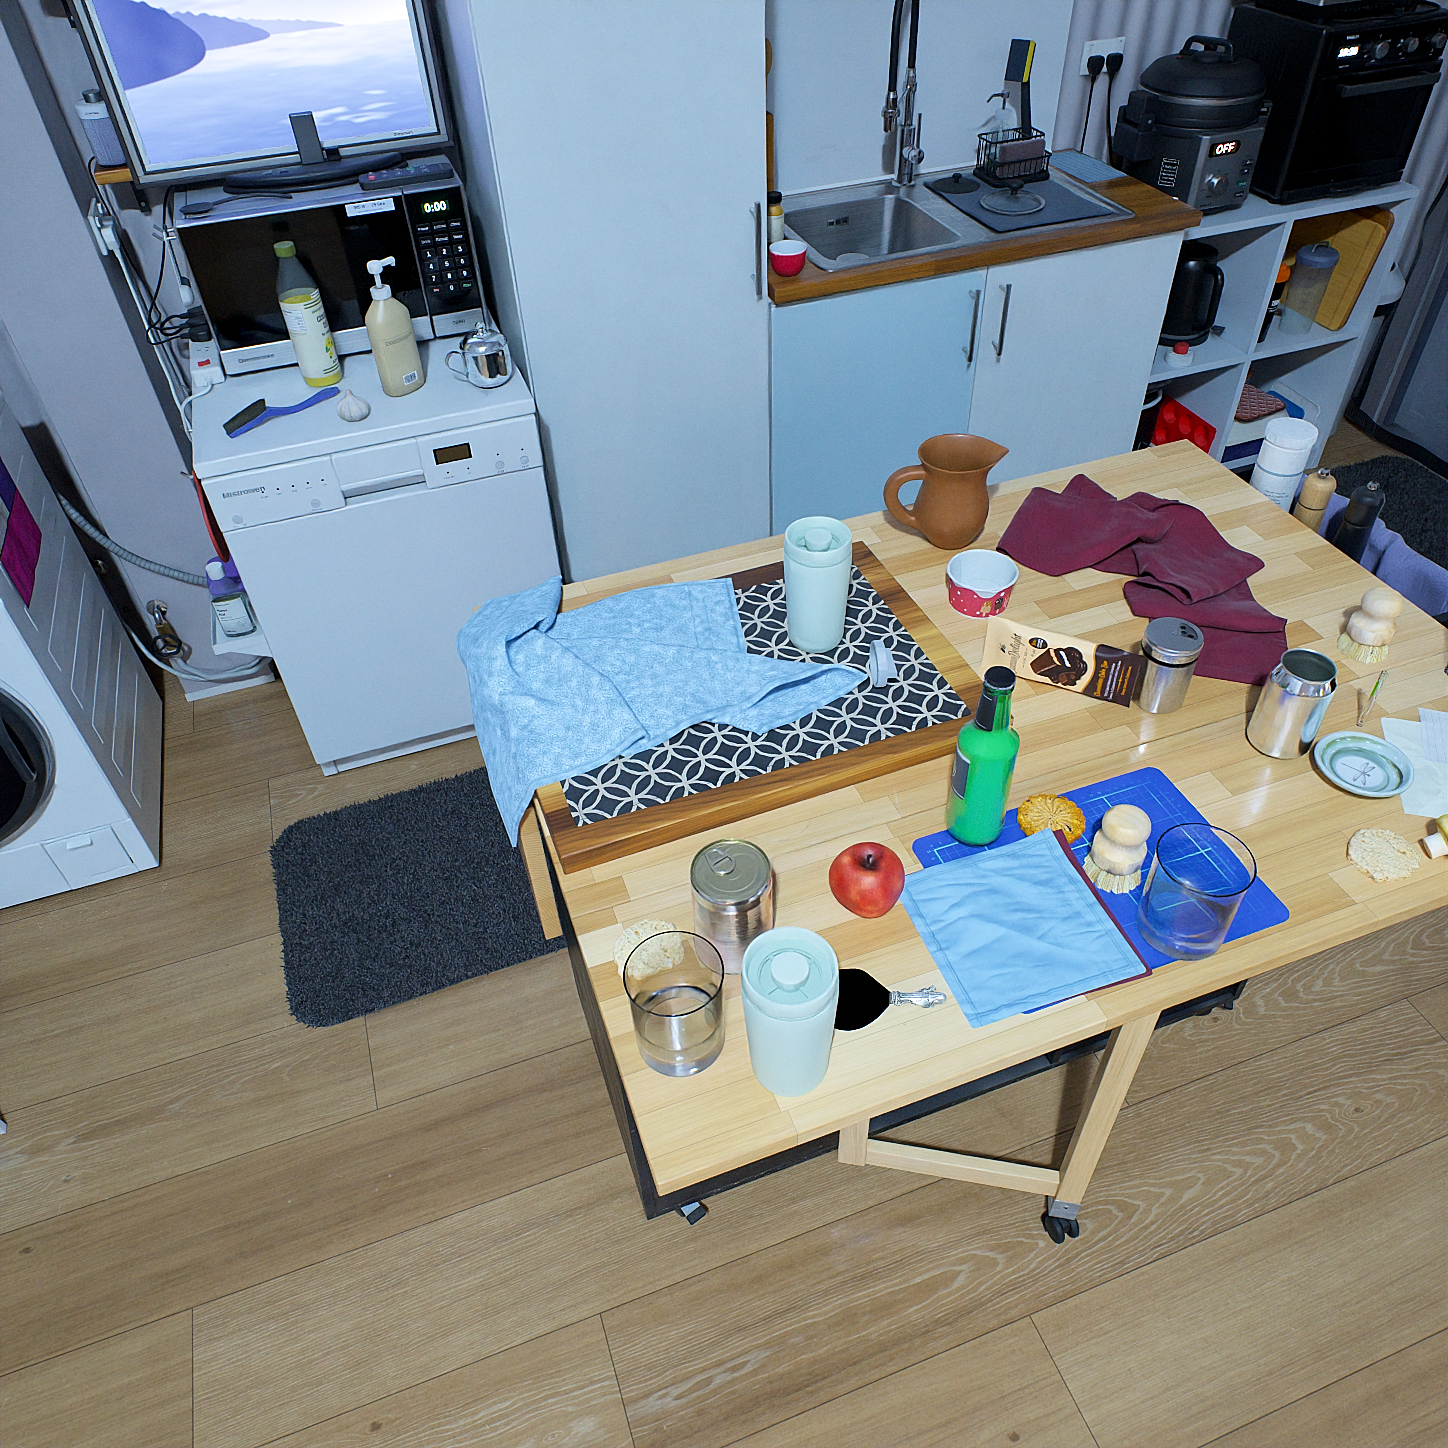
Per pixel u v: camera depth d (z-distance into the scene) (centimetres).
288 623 216.2
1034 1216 175.6
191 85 195.7
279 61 197.9
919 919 107.5
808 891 110.8
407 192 202.5
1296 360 328.9
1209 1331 162.7
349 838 237.2
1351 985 204.1
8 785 204.1
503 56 182.6
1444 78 299.3
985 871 111.1
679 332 224.1
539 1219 178.0
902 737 122.1
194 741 263.2
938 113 263.7
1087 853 112.6
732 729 123.9
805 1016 84.8
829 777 118.7
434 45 203.4
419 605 223.8
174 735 265.0
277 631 216.5
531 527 221.1
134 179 200.3
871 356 243.1
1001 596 139.4
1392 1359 159.2
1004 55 260.2
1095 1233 173.4
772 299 225.6
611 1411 157.8
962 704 125.6
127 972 215.6
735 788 117.4
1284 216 271.3
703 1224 176.5
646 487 244.8
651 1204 166.7
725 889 97.9
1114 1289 167.3
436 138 213.0
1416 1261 168.8
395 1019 205.9
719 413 239.2
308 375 207.9
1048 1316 164.9
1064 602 143.6
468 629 139.9
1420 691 128.9
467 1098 193.8
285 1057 200.9
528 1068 197.6
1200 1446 152.2
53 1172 186.6
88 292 210.3
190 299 205.0
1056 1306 165.9
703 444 242.8
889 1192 179.2
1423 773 119.3
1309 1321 163.2
